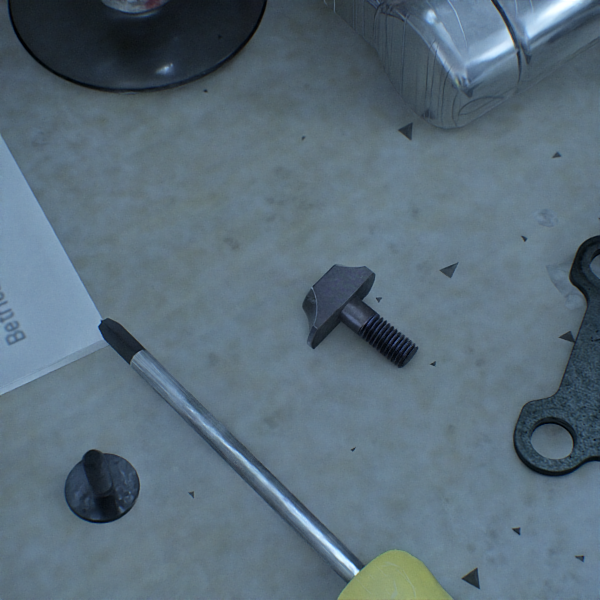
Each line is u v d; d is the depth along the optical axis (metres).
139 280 0.406
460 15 0.399
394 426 0.383
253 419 0.384
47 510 0.371
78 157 0.428
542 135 0.431
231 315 0.400
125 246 0.412
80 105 0.438
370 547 0.365
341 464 0.377
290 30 0.453
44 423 0.384
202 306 0.402
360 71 0.444
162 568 0.363
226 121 0.435
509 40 0.403
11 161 0.423
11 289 0.400
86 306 0.397
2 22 0.455
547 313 0.400
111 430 0.382
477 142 0.430
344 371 0.391
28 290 0.400
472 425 0.383
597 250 0.406
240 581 0.361
